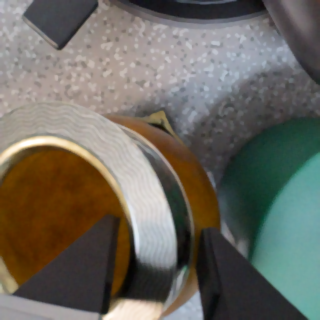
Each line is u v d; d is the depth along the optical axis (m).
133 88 0.225
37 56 0.223
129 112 0.222
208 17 0.213
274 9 0.177
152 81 0.226
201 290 0.106
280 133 0.199
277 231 0.130
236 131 0.225
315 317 0.123
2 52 0.221
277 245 0.129
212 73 0.230
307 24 0.167
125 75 0.225
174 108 0.224
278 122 0.228
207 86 0.228
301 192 0.133
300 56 0.167
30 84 0.219
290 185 0.134
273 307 0.087
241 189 0.176
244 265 0.106
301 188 0.134
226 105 0.227
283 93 0.231
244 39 0.235
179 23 0.216
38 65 0.222
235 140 0.224
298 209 0.132
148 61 0.228
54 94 0.220
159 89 0.226
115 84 0.224
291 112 0.229
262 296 0.092
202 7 0.219
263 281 0.099
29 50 0.223
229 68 0.231
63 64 0.223
